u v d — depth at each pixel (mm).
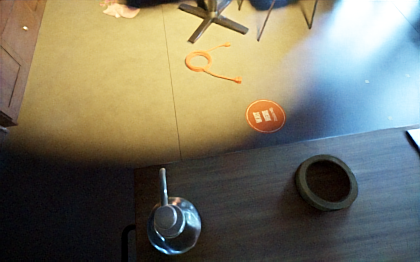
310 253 400
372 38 1895
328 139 500
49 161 1439
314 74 1728
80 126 1552
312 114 1567
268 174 467
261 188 454
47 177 1391
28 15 1826
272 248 405
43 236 1240
